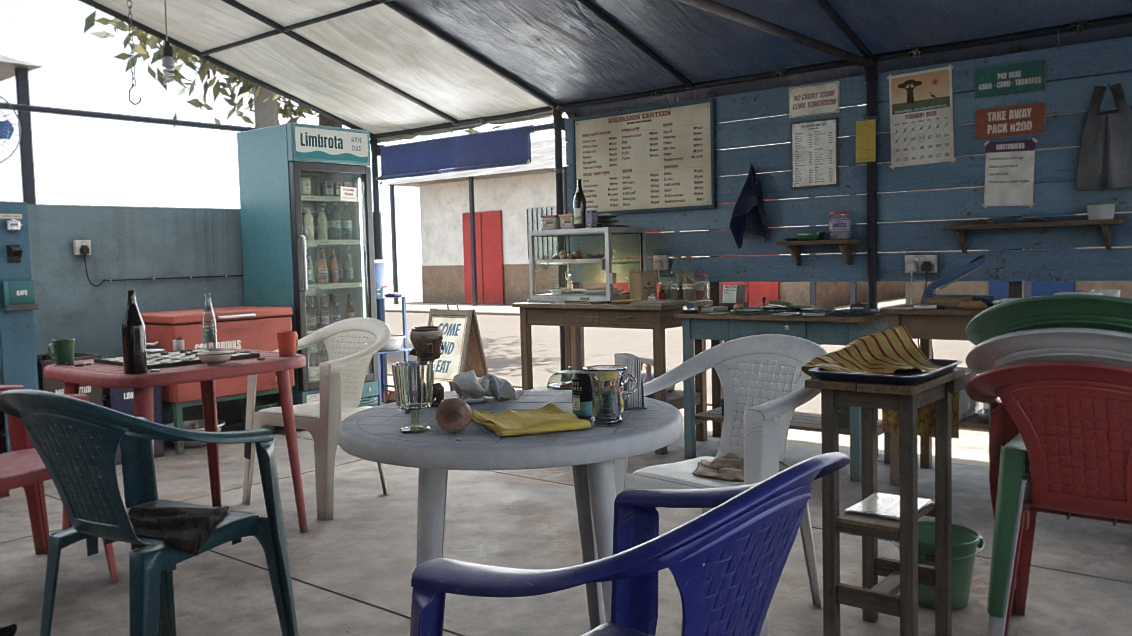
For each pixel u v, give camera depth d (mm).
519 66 5466
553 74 5497
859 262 4825
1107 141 4004
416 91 6062
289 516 4005
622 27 4814
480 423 2054
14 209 4689
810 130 4938
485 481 4535
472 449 1835
